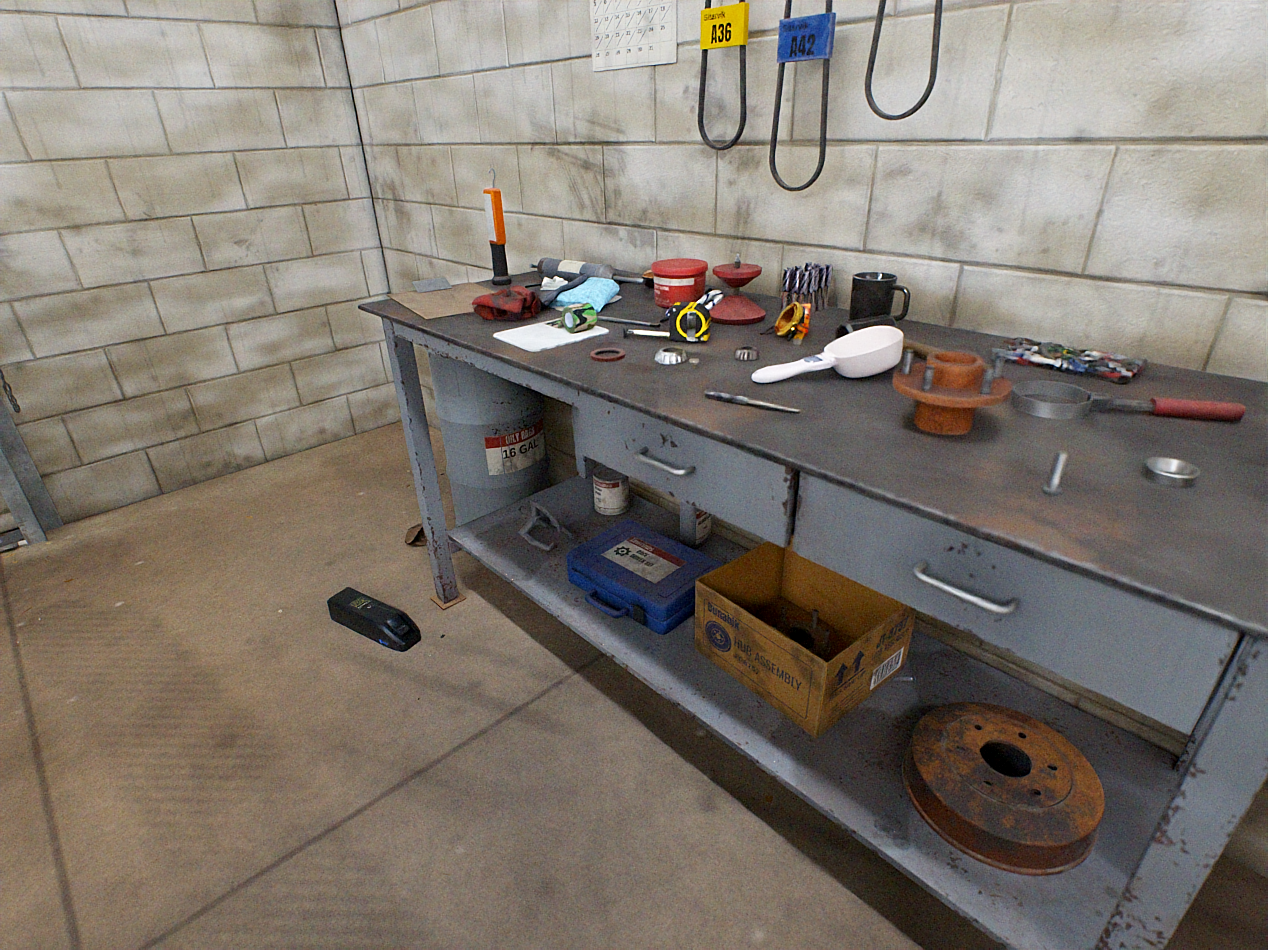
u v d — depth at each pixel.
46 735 1.684
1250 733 0.620
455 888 1.311
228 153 2.572
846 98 1.349
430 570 2.254
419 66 2.376
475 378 2.089
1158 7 0.984
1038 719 1.346
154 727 1.695
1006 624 0.749
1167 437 0.872
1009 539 0.683
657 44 1.626
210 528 2.543
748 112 1.516
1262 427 0.889
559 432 2.517
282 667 1.869
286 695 1.776
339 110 2.773
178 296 2.611
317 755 1.602
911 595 0.825
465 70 2.197
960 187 1.255
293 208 2.777
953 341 1.259
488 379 2.096
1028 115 1.142
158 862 1.379
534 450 2.296
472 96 2.215
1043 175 1.155
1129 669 0.670
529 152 2.105
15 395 2.384
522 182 2.180
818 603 1.618
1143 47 1.010
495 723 1.669
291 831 1.430
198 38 2.402
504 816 1.444
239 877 1.345
